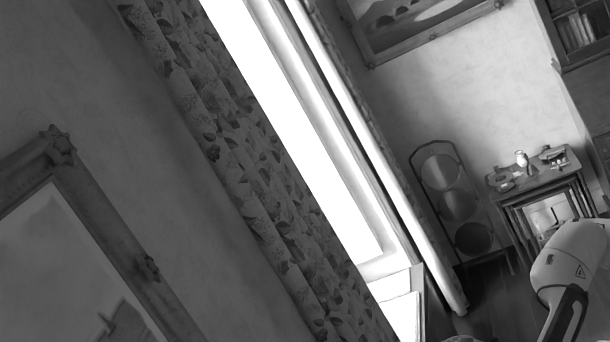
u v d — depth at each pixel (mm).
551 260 1228
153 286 1374
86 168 1299
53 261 1161
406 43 3686
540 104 3748
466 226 3908
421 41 3654
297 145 3384
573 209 3555
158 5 1635
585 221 1264
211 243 1747
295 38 3345
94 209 1307
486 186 3803
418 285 3284
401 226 3923
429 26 3631
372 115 3592
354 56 3789
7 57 1303
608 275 3418
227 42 3204
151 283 1371
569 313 1136
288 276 1821
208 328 1568
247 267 1881
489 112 3812
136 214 1488
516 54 3649
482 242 3911
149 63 1671
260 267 1958
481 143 3900
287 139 3378
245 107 1900
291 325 1992
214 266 1713
